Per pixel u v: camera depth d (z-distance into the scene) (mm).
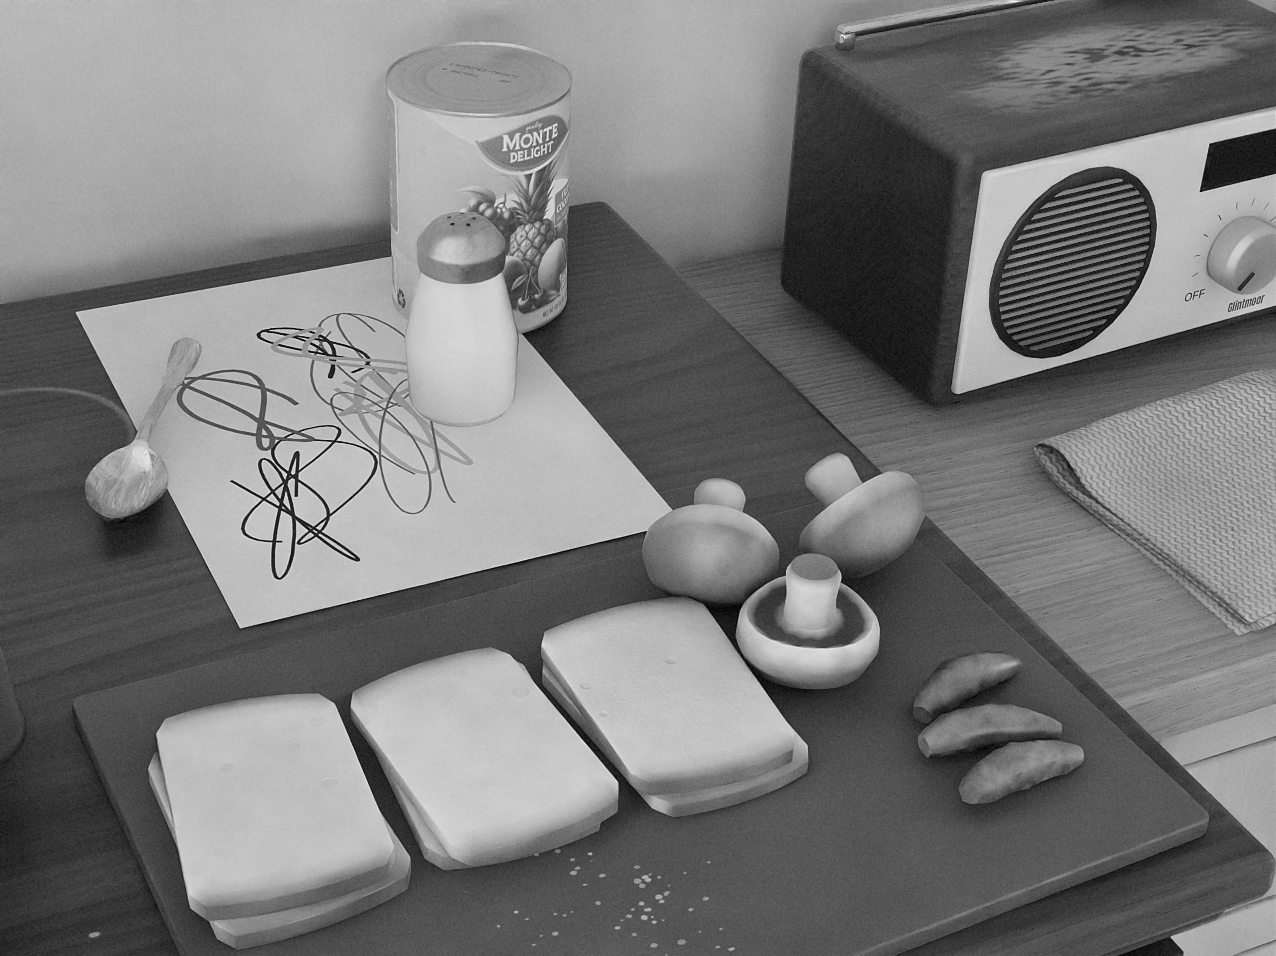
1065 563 873
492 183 848
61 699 681
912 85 944
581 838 627
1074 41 995
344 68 950
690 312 915
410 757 637
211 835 604
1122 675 812
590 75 1008
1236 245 977
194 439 812
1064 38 998
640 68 1018
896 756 664
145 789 637
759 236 1104
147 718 664
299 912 589
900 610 729
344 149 971
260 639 712
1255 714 876
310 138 960
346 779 626
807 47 1055
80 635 709
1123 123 926
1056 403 981
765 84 1055
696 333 900
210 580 738
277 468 798
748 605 691
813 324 1035
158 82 915
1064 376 1003
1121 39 1002
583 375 867
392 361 868
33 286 938
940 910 608
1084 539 889
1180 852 643
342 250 950
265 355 868
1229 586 855
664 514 783
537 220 867
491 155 841
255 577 740
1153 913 627
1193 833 645
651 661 682
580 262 950
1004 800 649
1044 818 643
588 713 660
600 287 931
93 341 871
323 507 777
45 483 784
